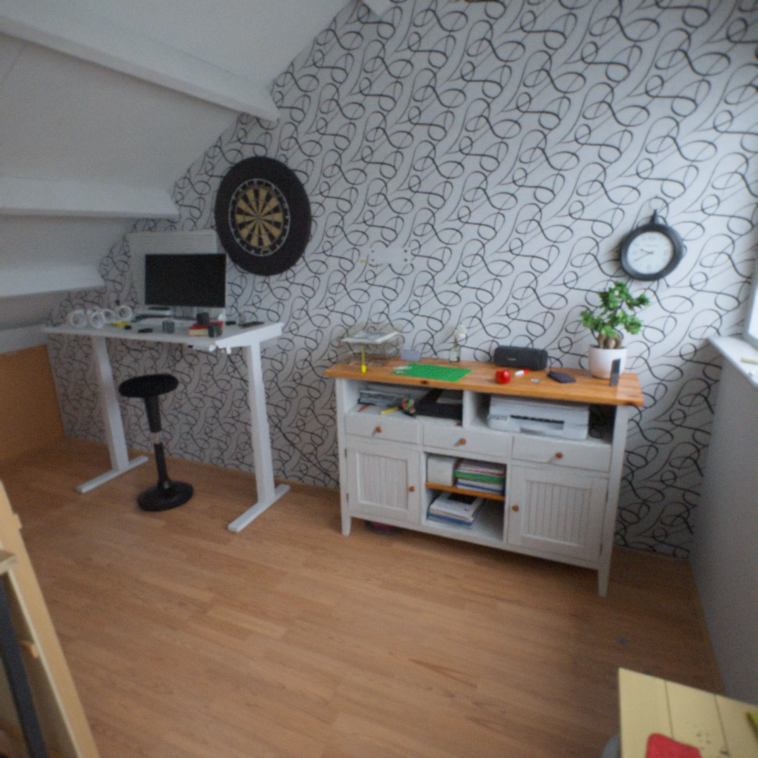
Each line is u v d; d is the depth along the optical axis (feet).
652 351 7.711
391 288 9.135
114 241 11.401
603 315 7.851
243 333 8.944
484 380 7.574
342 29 8.281
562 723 5.590
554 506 7.479
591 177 7.424
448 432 7.808
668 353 7.632
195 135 9.289
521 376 7.740
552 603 7.399
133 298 11.757
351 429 8.513
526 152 7.680
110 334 9.249
